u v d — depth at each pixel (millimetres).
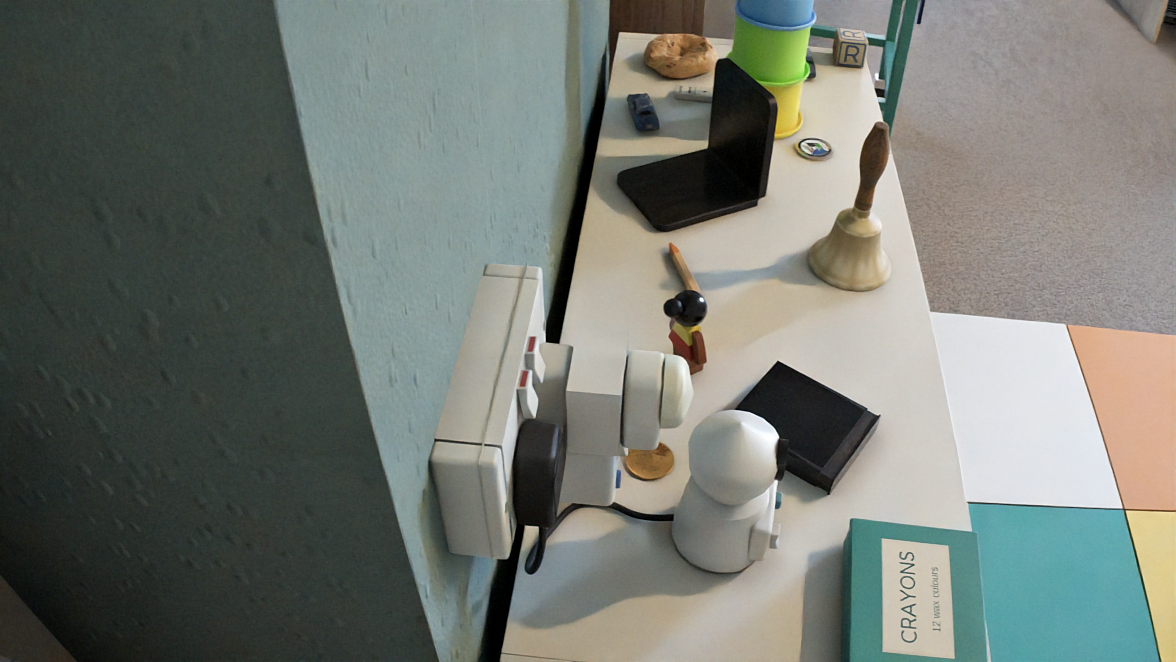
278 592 457
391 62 327
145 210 281
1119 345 1654
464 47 436
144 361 336
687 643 605
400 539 401
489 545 483
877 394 761
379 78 316
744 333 814
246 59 237
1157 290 1778
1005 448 1483
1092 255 1859
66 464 401
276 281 297
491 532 474
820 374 778
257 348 322
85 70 244
